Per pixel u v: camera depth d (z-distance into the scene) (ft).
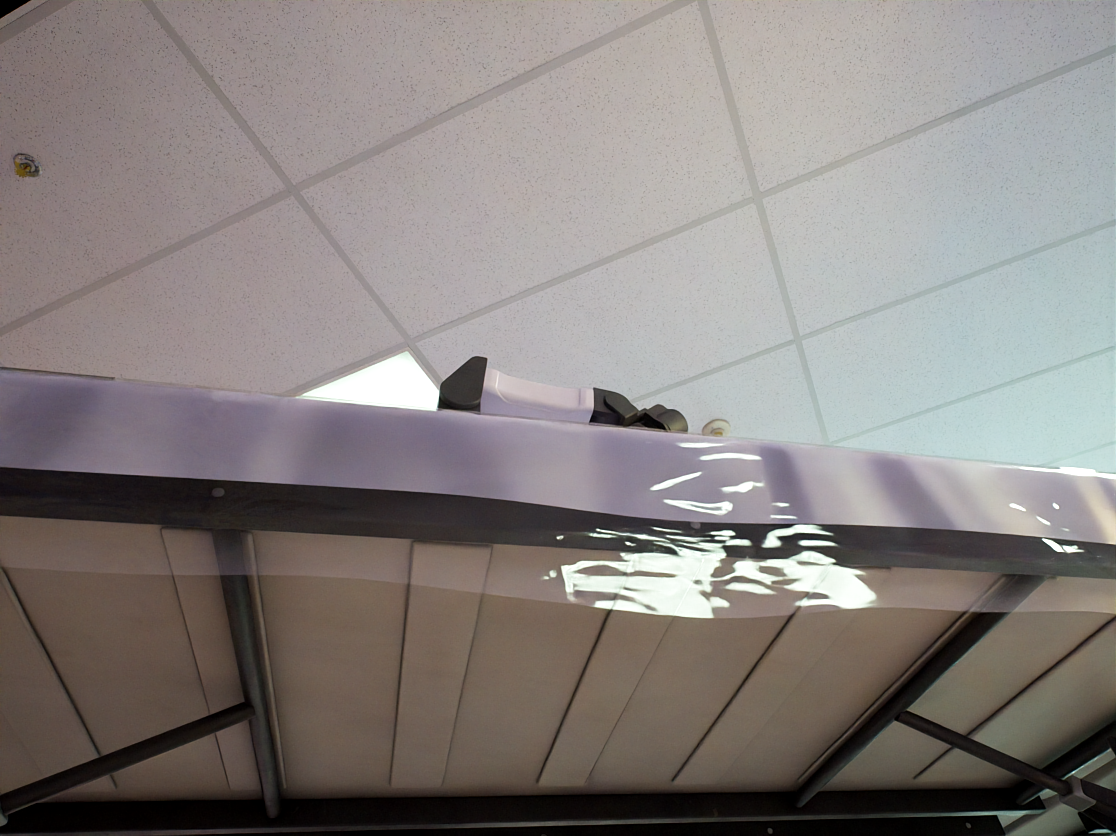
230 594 2.057
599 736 3.069
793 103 6.741
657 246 7.636
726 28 6.249
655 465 1.982
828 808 3.748
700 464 2.023
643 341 8.473
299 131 6.508
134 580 2.110
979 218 7.760
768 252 7.809
